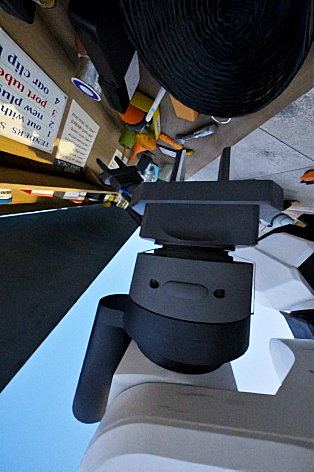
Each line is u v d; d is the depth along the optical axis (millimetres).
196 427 52
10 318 292
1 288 340
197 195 99
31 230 604
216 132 444
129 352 88
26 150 449
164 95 377
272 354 114
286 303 327
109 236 857
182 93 281
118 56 233
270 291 340
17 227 585
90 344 100
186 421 54
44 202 667
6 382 216
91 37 190
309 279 319
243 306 75
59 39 338
